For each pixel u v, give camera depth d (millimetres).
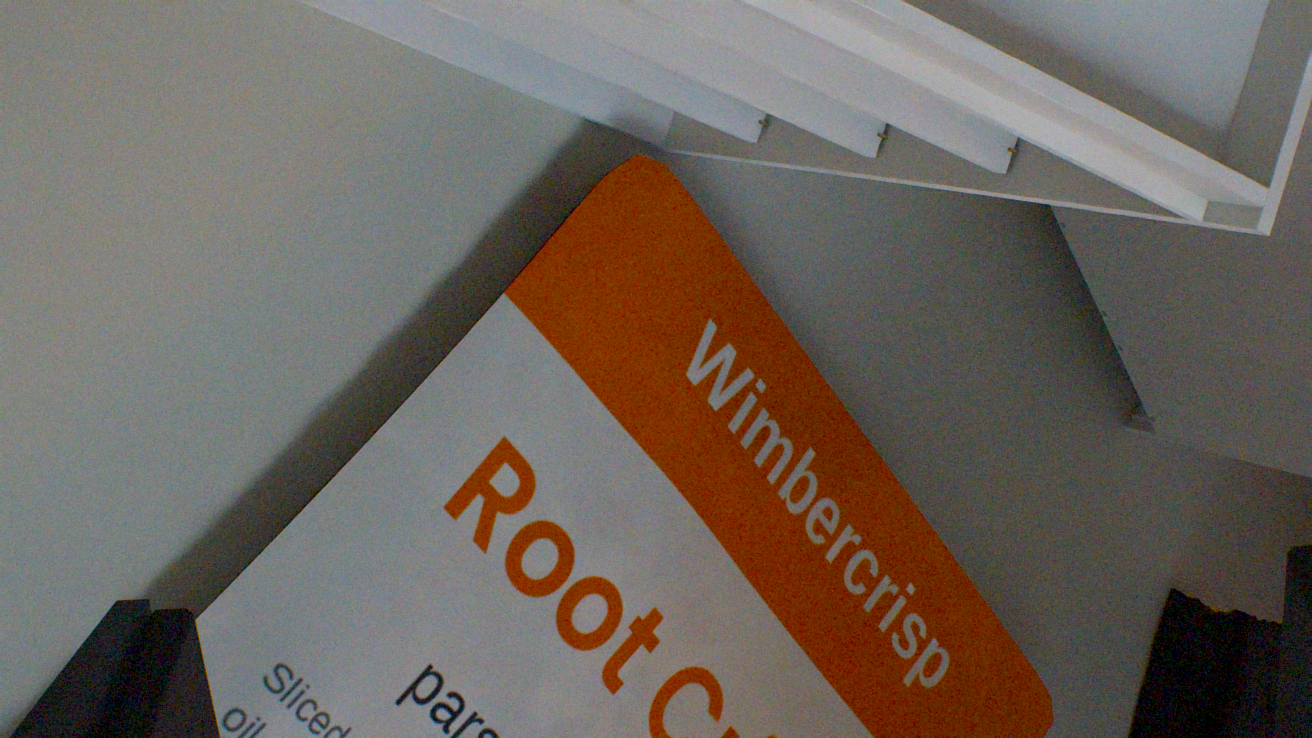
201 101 244
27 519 241
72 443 242
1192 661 324
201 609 253
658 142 272
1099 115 179
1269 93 193
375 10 251
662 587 267
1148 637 331
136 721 91
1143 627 330
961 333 304
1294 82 191
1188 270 284
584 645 263
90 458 244
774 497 278
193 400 249
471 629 256
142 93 240
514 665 258
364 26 251
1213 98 194
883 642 291
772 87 229
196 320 248
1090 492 321
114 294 242
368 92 254
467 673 256
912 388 301
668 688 270
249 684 244
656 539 266
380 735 251
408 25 253
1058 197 212
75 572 245
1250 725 315
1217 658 321
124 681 95
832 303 292
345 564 249
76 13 235
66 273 239
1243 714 316
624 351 265
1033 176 216
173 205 244
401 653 251
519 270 268
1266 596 344
